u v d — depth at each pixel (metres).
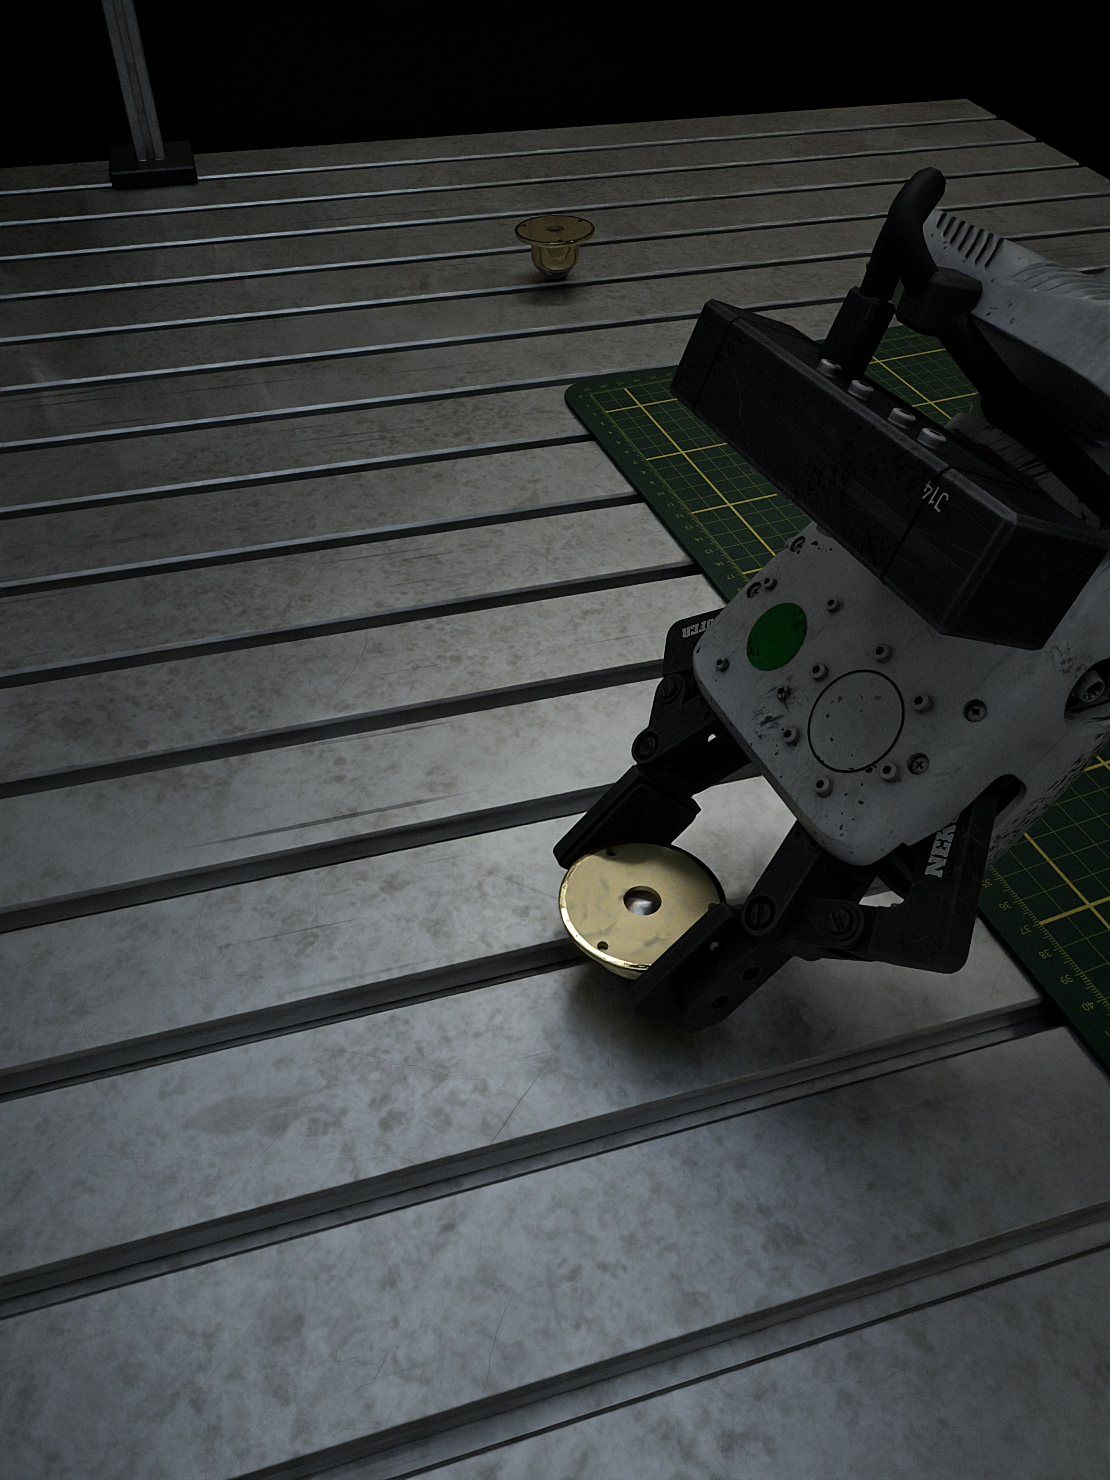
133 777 0.404
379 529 0.517
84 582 0.492
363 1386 0.267
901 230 0.234
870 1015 0.341
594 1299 0.282
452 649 0.457
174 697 0.434
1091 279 0.228
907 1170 0.307
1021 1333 0.278
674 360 0.640
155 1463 0.255
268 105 1.862
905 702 0.276
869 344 0.257
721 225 0.784
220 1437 0.259
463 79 1.913
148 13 1.732
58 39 1.725
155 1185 0.300
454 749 0.417
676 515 0.524
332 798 0.399
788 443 0.255
